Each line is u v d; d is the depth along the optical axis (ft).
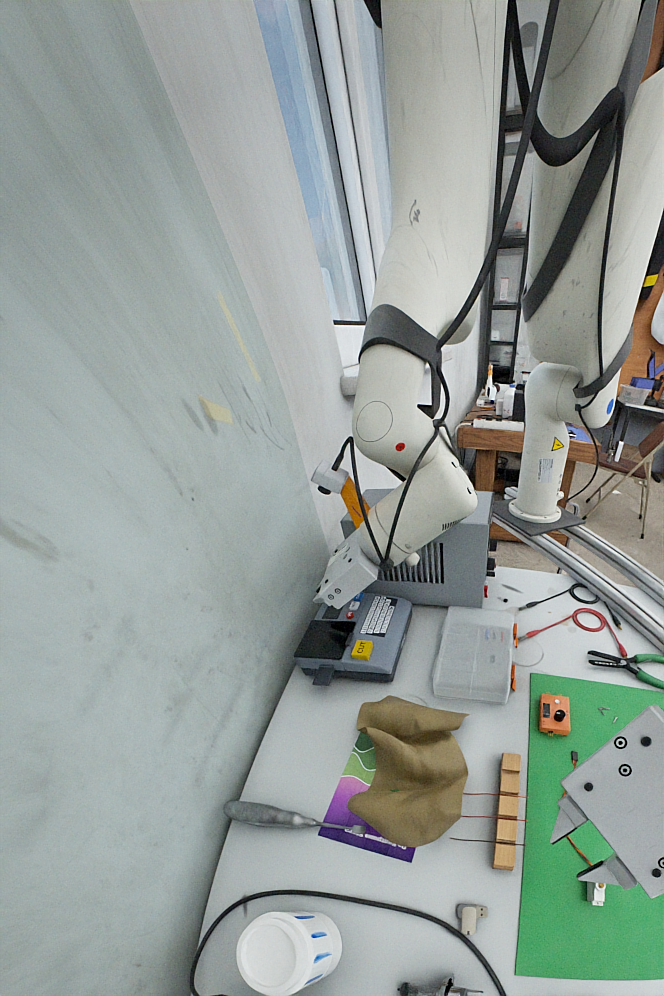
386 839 1.231
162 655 0.858
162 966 0.880
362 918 1.110
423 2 0.511
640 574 1.864
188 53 0.738
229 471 0.867
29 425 0.469
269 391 0.895
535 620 1.752
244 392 0.805
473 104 0.542
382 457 0.832
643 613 1.669
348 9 1.483
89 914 0.618
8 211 0.493
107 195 0.582
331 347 1.157
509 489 2.352
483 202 0.591
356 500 0.992
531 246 0.897
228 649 1.179
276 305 0.883
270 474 1.095
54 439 0.487
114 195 0.590
